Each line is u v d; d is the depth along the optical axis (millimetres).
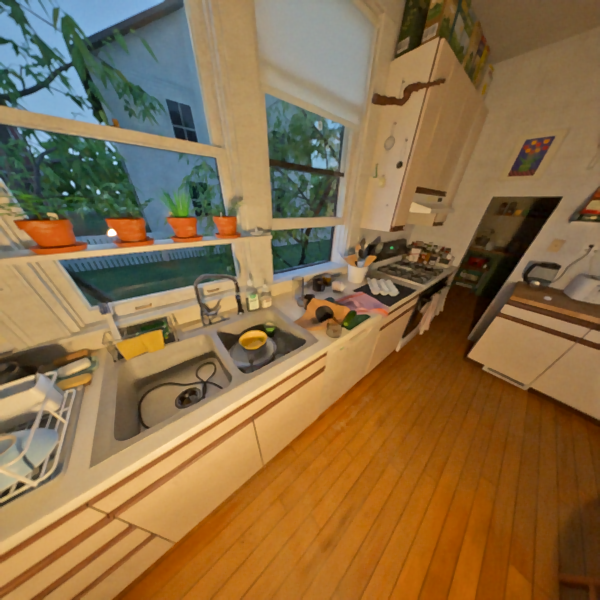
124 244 671
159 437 547
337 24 928
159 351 867
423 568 860
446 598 795
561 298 1508
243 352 1050
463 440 1340
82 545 523
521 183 1673
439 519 997
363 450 1268
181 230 770
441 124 1292
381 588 812
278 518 984
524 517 1012
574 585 793
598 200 1281
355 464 1198
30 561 447
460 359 2056
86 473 471
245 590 800
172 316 992
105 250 645
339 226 1686
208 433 657
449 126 1368
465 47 1186
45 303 693
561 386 1491
